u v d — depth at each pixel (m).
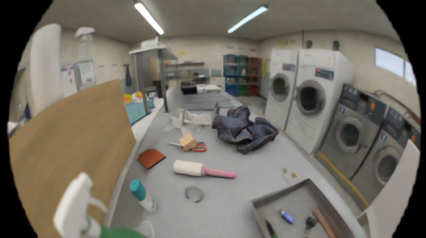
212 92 1.589
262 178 0.399
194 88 1.548
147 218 0.257
